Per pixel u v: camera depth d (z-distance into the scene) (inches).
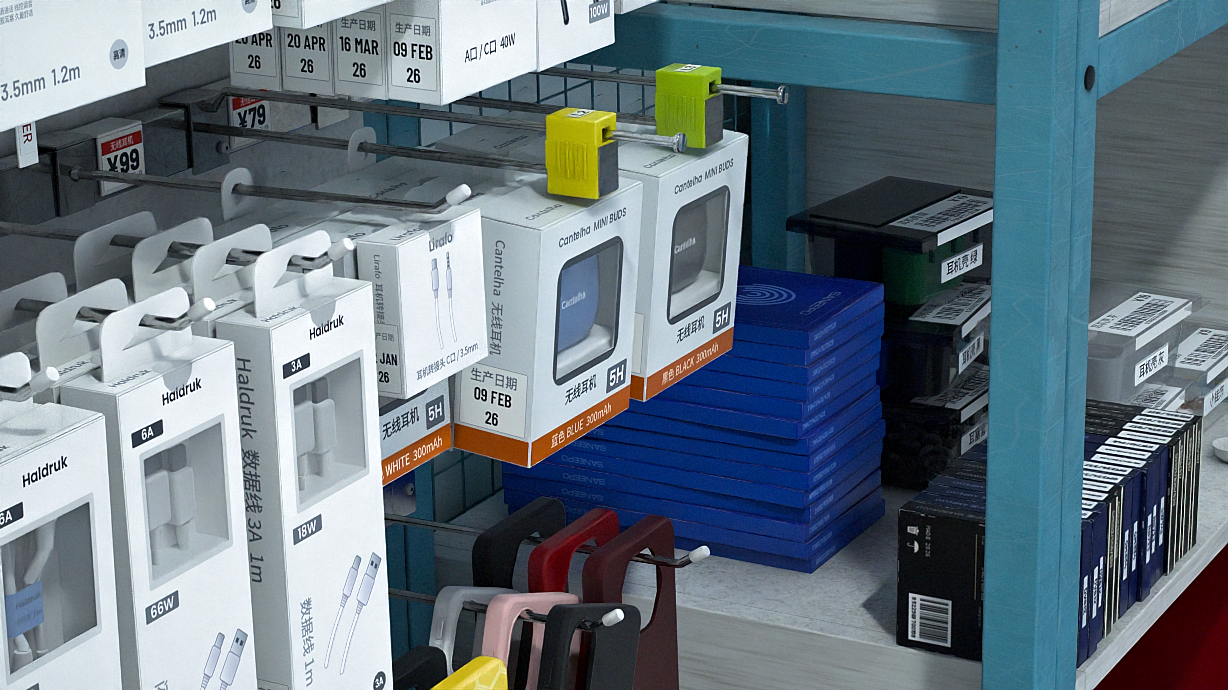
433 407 48.62
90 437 38.76
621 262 50.83
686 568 63.92
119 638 40.94
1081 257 54.27
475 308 47.63
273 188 47.78
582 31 49.20
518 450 49.42
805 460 62.60
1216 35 72.95
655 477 64.59
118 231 45.38
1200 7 58.79
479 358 47.93
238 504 42.58
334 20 45.85
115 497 40.22
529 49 47.48
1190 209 74.60
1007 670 55.57
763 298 64.10
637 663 56.96
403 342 45.81
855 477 65.17
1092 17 52.98
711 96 52.22
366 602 45.86
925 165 77.98
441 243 46.45
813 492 63.11
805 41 55.26
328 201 47.22
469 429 49.81
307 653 44.53
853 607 61.64
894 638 60.02
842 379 63.89
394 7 45.23
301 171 57.64
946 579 58.63
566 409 50.18
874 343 65.22
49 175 49.36
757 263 79.95
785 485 62.96
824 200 79.81
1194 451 63.69
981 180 77.29
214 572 42.26
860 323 64.17
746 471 63.37
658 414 63.97
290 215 48.08
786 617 61.18
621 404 52.10
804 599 62.11
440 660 51.44
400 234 45.91
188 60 53.86
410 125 61.36
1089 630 58.65
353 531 45.25
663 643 57.88
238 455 42.42
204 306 40.12
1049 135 52.03
